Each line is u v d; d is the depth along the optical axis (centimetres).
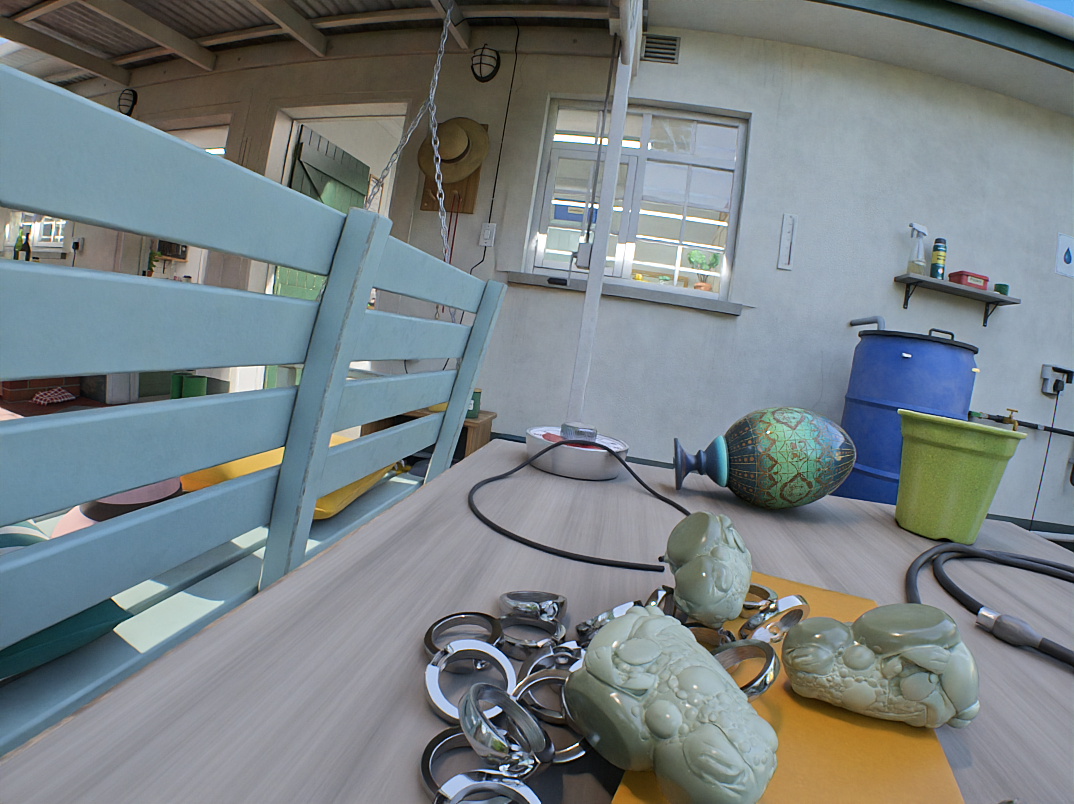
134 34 231.5
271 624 13.0
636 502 31.0
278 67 256.0
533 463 36.3
